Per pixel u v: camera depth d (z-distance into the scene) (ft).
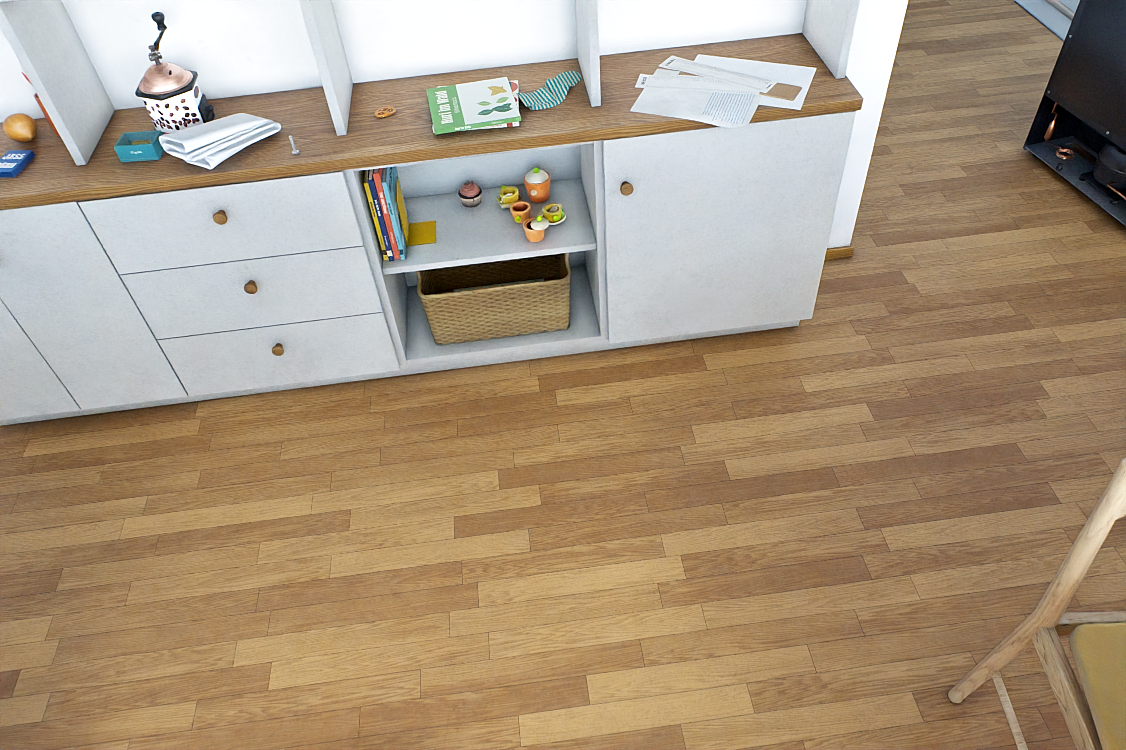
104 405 7.624
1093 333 7.894
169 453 7.557
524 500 6.960
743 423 7.392
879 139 10.439
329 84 6.029
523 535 6.723
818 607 6.137
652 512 6.800
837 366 7.800
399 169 7.516
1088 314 8.073
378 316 7.239
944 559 6.345
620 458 7.204
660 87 6.535
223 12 6.397
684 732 5.574
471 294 7.403
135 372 7.379
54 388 7.403
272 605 6.422
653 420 7.479
